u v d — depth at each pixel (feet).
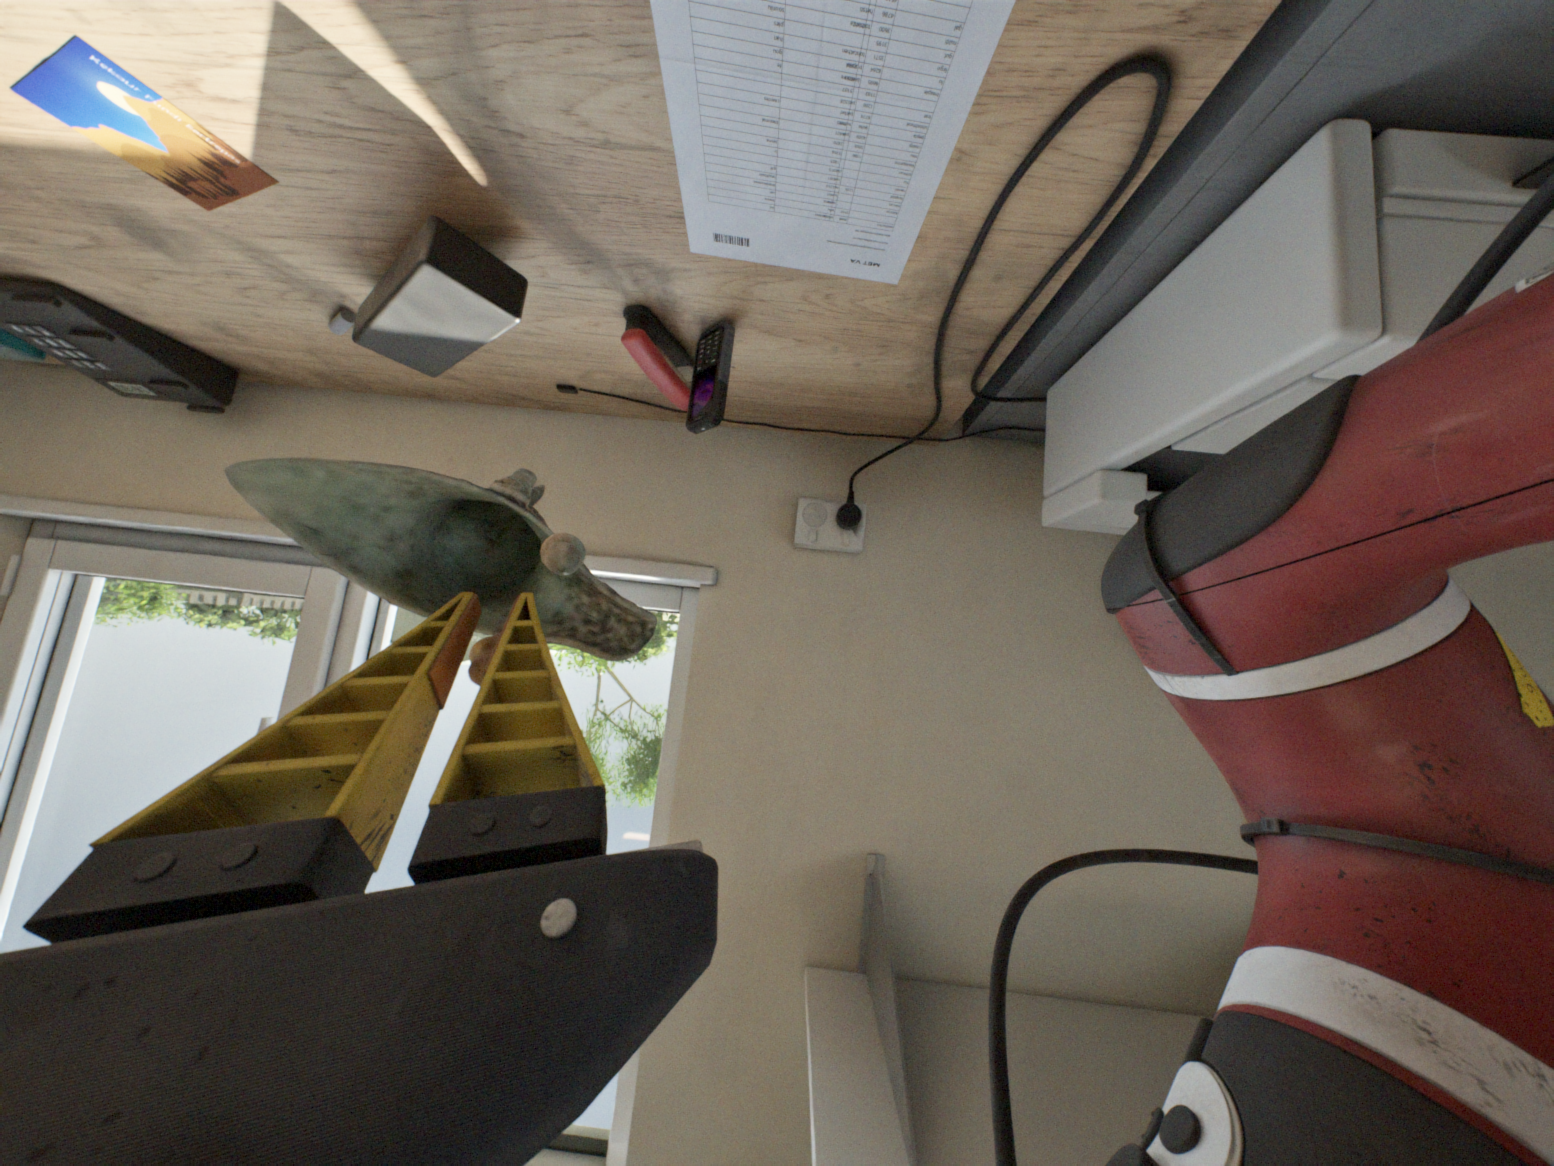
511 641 0.478
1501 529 0.407
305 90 1.086
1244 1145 0.415
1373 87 0.950
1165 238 1.325
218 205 1.446
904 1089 1.603
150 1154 0.172
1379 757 0.532
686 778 2.468
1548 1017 0.416
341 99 1.097
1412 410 0.432
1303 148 1.036
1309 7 0.880
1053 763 2.450
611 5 0.877
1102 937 2.341
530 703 0.401
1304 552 0.501
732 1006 2.327
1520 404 0.375
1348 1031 0.443
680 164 1.165
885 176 1.141
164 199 1.448
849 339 1.767
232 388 2.554
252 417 2.765
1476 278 0.576
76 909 0.236
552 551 0.496
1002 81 0.930
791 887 2.393
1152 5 0.802
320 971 0.220
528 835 0.306
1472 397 0.398
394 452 2.724
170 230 1.577
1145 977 2.316
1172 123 0.970
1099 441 1.658
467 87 1.043
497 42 0.954
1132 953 2.330
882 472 2.665
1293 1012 0.478
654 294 1.637
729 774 2.468
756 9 0.861
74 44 1.039
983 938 2.349
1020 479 2.647
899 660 2.529
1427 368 0.438
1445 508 0.416
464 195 1.320
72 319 2.047
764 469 2.677
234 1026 0.201
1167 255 1.378
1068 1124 1.673
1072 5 0.812
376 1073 0.198
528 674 0.431
